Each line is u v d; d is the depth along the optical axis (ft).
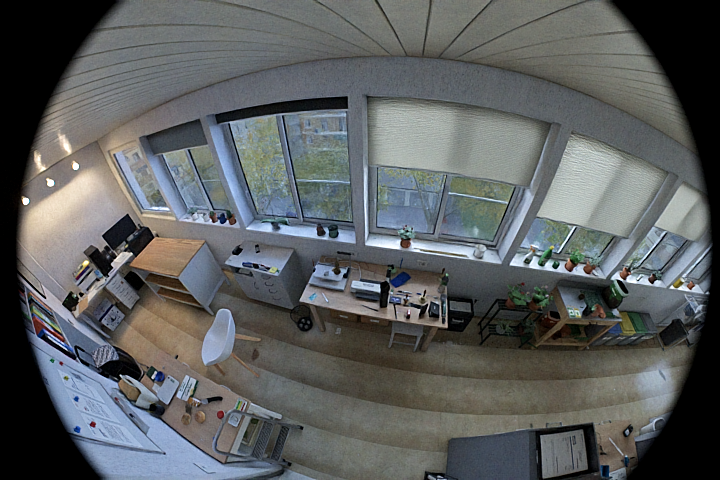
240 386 6.495
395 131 4.901
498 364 6.877
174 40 0.741
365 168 5.625
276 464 4.619
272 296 8.448
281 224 8.110
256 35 1.205
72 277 5.962
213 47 1.190
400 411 6.043
